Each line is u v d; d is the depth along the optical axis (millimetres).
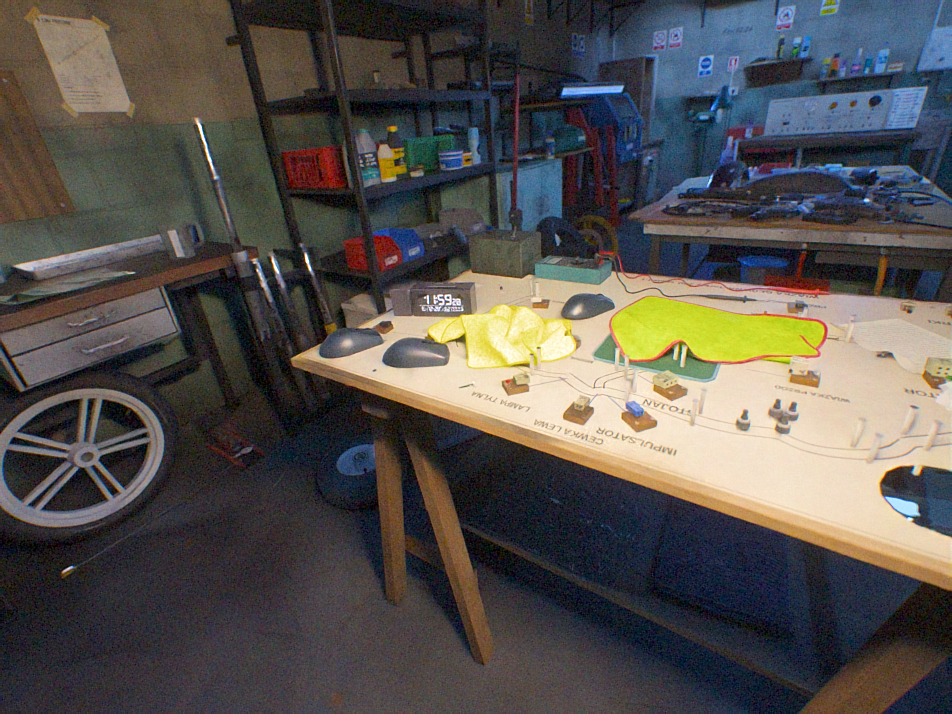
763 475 524
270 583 1368
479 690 1063
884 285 2285
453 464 1782
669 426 619
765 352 759
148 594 1368
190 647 1212
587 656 1111
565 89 3405
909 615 515
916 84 4672
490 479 1258
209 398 2272
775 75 5251
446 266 3669
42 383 1289
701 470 540
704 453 565
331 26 1687
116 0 1702
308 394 2176
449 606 1256
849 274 2800
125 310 1412
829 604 875
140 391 1628
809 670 777
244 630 1242
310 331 2698
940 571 405
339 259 2441
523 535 1076
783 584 909
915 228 1614
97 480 1571
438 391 750
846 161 5210
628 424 627
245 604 1312
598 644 1134
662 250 4214
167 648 1214
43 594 1398
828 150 5258
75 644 1245
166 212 1968
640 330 828
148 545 1539
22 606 1366
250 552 1478
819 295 978
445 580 1329
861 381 677
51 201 1644
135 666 1178
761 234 1840
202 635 1239
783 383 689
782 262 2935
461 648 1152
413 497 1640
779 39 5023
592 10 4922
